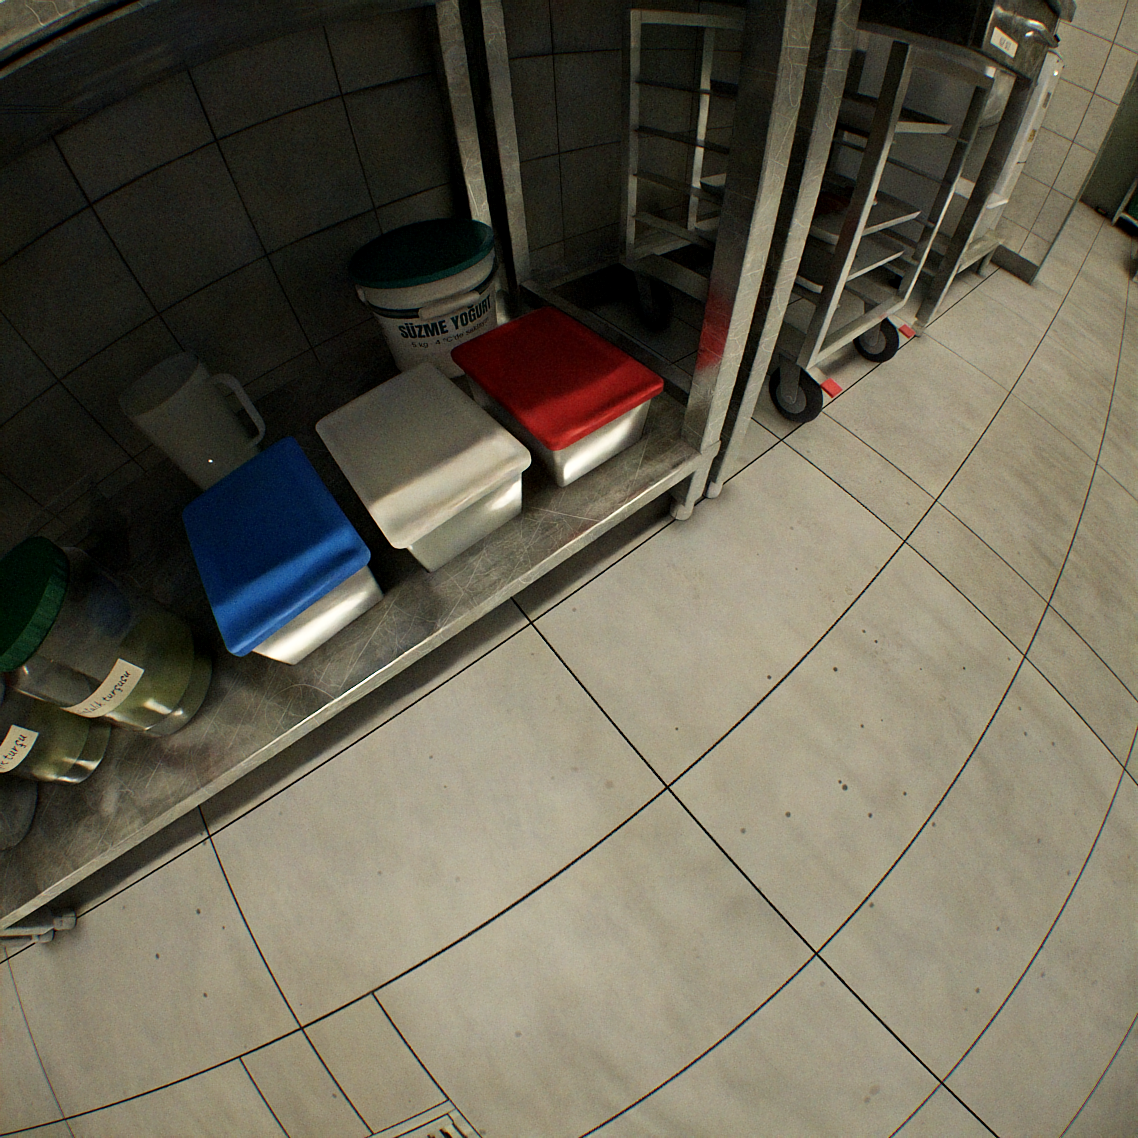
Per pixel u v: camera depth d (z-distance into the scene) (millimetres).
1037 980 332
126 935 432
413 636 505
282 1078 349
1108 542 688
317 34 425
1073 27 580
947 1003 352
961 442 851
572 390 554
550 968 448
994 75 648
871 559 718
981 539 722
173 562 578
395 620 517
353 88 514
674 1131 318
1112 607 612
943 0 313
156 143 406
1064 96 770
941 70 360
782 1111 315
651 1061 375
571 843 532
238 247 587
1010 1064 274
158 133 399
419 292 590
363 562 444
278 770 588
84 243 426
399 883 508
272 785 576
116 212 432
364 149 597
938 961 388
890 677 610
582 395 548
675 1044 384
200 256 557
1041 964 343
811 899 465
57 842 360
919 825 492
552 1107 346
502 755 597
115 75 169
